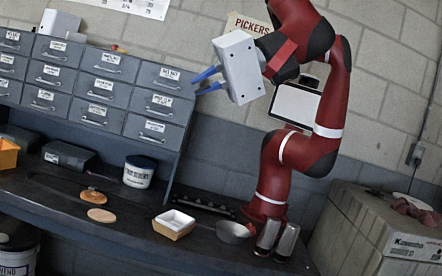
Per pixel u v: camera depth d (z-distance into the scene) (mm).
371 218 1142
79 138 1485
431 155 1602
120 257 1631
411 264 993
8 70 1138
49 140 1480
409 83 1524
